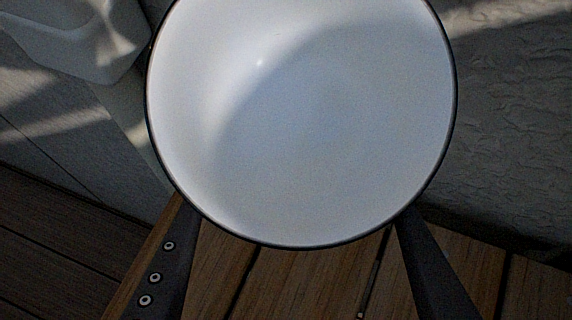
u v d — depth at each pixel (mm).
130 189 859
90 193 1105
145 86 107
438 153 110
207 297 321
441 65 111
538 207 319
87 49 267
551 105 231
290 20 148
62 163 915
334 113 160
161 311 93
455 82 109
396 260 326
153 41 106
